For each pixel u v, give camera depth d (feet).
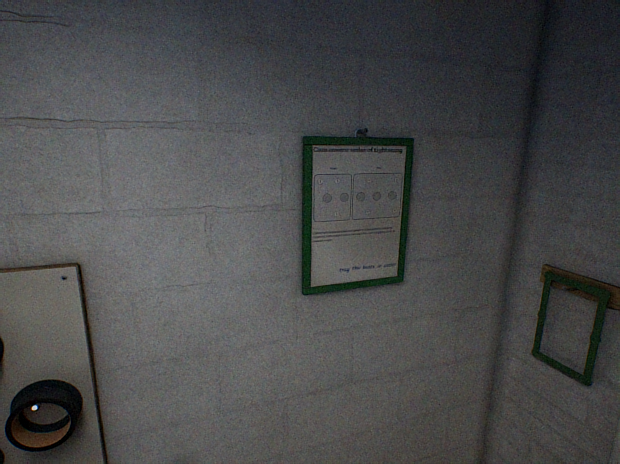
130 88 2.092
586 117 2.737
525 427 3.418
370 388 3.185
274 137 2.428
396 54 2.589
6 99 1.915
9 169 1.985
